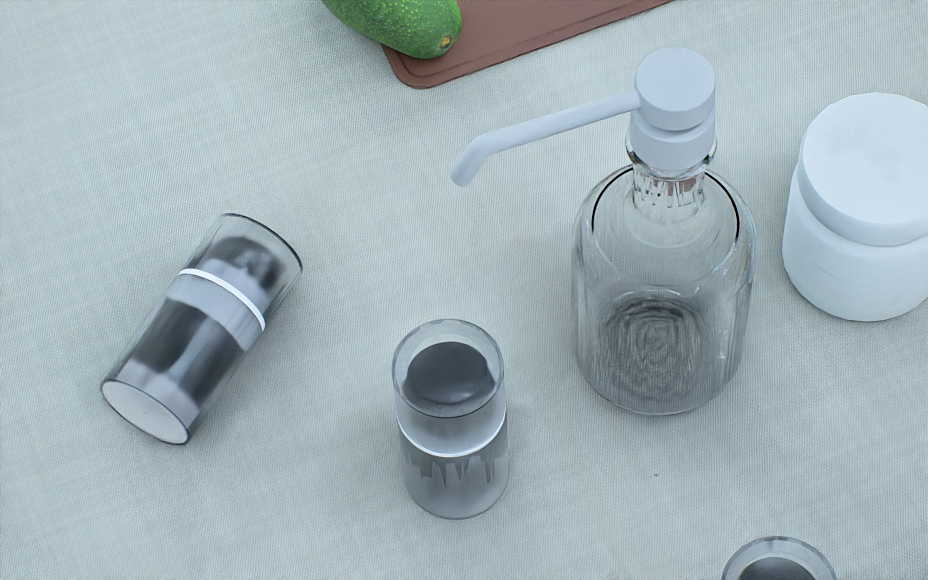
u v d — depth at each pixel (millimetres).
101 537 1057
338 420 1082
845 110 1057
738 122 1154
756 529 1048
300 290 1116
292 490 1065
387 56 1178
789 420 1074
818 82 1164
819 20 1183
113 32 1194
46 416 1088
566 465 1067
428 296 1112
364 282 1117
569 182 1141
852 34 1178
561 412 1080
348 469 1070
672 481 1061
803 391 1081
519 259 1121
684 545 1046
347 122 1162
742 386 1083
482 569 1043
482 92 1168
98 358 1102
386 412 1083
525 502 1059
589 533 1050
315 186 1144
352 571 1045
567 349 1096
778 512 1052
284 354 1100
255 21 1194
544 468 1067
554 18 1186
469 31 1184
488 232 1128
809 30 1180
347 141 1157
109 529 1059
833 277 1071
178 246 1130
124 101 1173
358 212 1136
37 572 1050
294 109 1167
